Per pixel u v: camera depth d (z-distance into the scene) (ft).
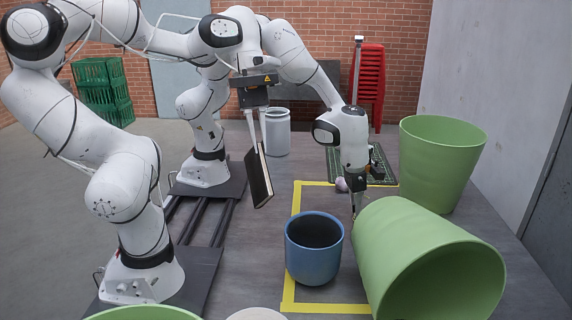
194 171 4.155
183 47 2.728
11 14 1.617
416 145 3.407
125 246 2.332
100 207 1.845
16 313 5.203
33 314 5.222
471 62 5.308
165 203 4.017
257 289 2.795
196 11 12.328
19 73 1.791
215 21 2.451
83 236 7.230
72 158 2.019
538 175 3.496
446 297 2.500
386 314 2.435
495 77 4.525
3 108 13.908
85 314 2.373
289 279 2.897
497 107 4.468
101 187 1.837
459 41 5.787
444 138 4.058
